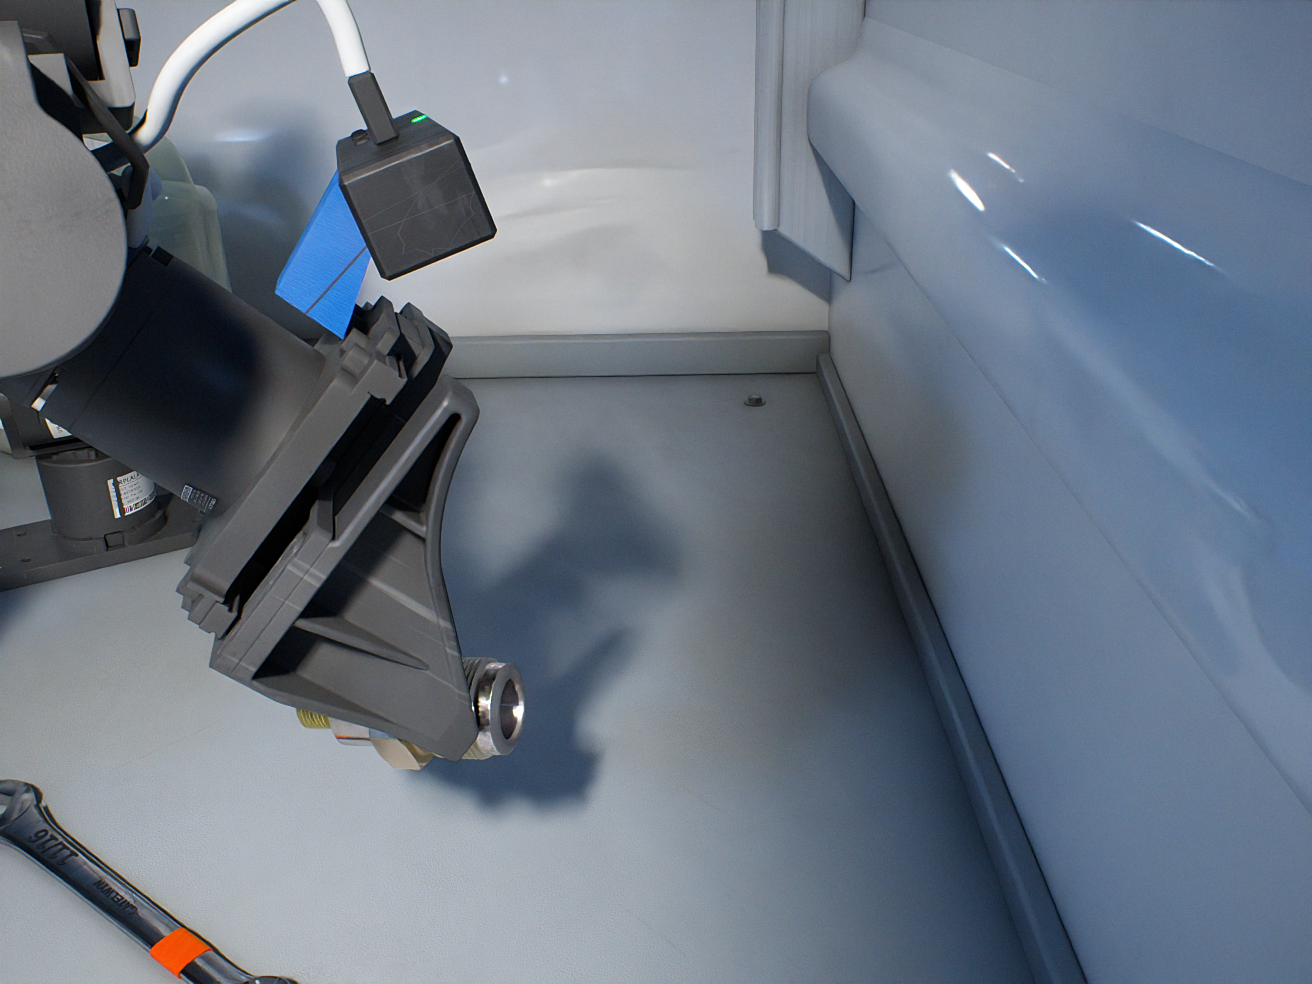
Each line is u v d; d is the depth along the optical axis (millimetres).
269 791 533
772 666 616
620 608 672
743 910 462
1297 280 255
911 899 466
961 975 431
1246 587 208
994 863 476
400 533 332
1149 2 341
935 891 469
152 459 316
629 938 450
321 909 467
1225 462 221
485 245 1000
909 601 639
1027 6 454
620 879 478
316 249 319
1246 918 291
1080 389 289
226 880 482
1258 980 286
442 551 740
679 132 960
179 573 720
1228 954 301
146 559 737
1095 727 393
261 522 316
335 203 315
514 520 777
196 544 338
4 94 230
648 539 749
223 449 315
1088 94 391
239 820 515
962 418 564
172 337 306
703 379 1018
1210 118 304
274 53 935
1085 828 404
